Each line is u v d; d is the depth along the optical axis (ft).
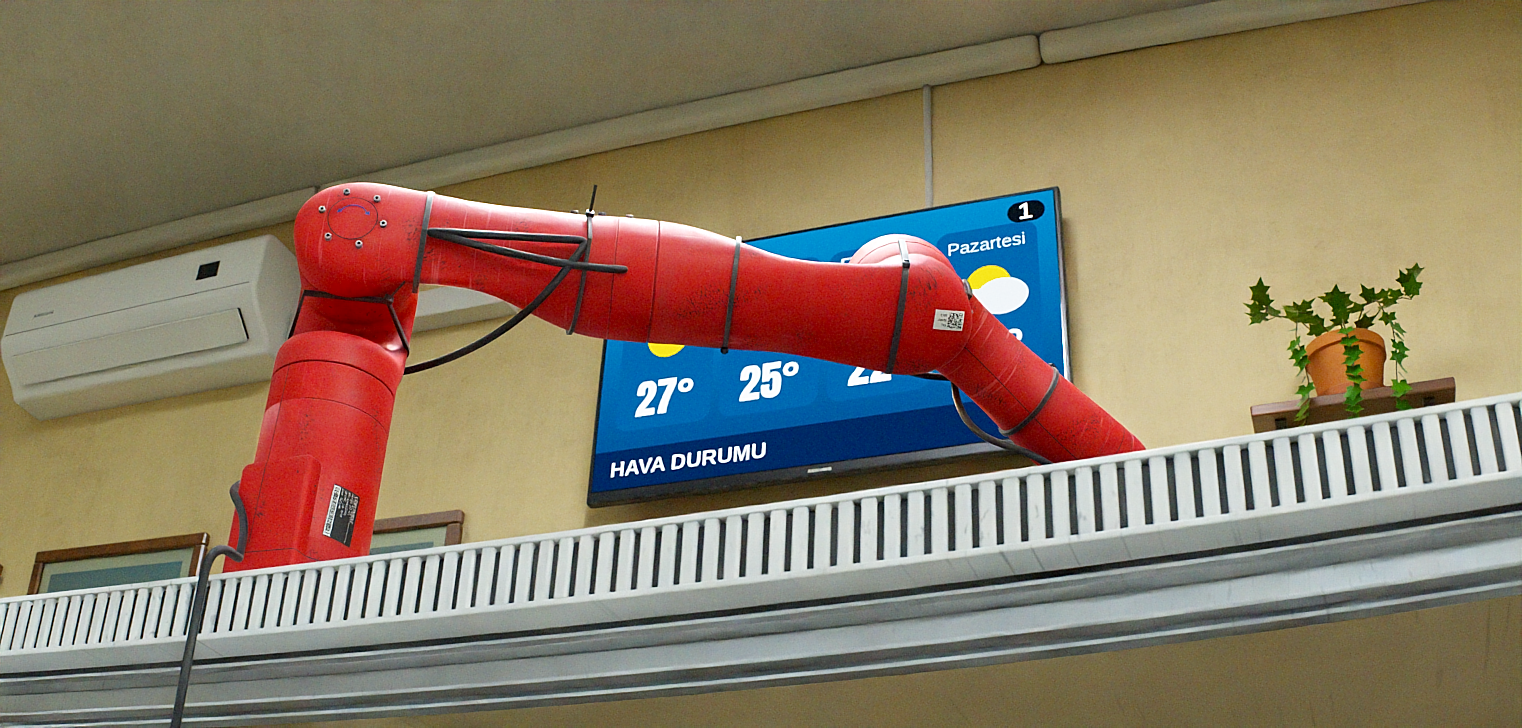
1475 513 2.457
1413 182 9.862
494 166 12.754
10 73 12.266
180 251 13.916
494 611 2.954
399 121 12.674
